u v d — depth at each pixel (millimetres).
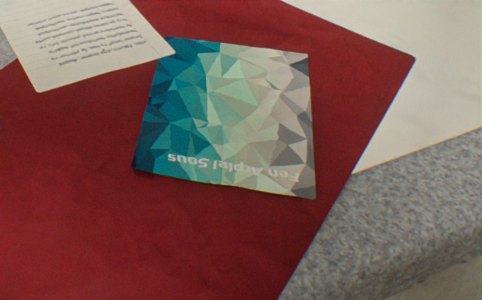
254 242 307
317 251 304
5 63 422
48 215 320
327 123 376
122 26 455
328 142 363
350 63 424
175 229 312
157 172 340
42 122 376
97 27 453
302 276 293
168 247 304
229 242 307
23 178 340
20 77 410
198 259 299
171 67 417
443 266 329
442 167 349
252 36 448
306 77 410
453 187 337
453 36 452
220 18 466
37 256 300
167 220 317
